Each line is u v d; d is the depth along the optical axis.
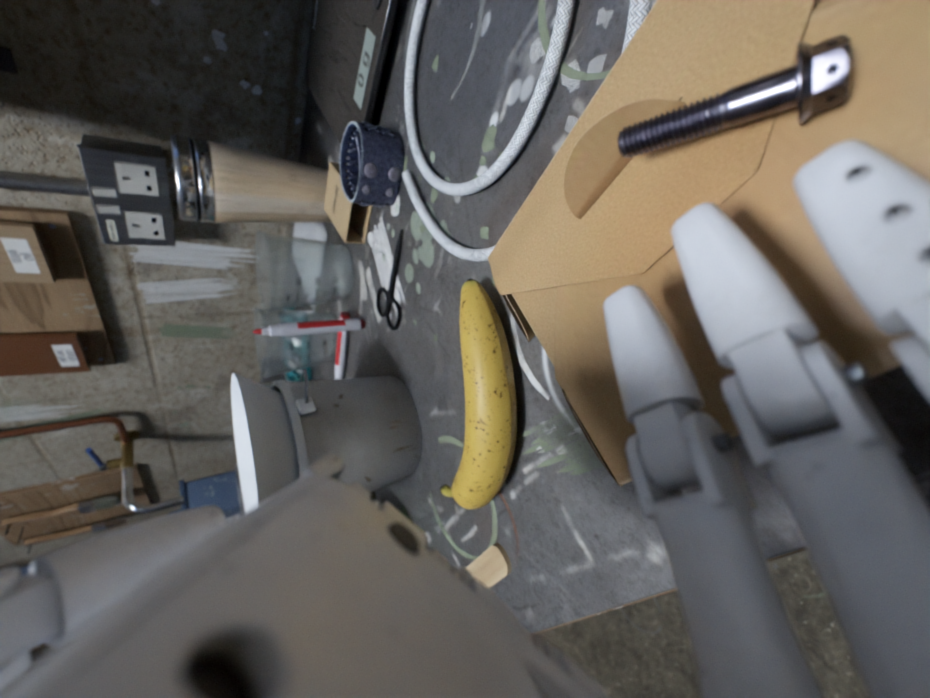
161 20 0.449
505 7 0.235
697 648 0.057
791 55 0.084
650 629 1.176
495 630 0.053
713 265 0.071
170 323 0.763
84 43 0.436
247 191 0.430
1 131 0.460
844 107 0.078
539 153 0.225
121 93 0.481
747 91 0.081
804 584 0.857
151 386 0.864
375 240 0.419
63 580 0.061
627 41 0.161
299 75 0.548
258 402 0.306
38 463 0.890
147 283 0.679
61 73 0.446
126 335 0.740
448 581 0.057
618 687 1.294
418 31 0.304
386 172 0.345
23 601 0.058
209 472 1.248
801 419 0.056
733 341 0.064
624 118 0.105
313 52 0.471
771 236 0.090
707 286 0.071
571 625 1.440
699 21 0.097
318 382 0.365
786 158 0.087
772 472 0.056
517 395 0.260
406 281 0.372
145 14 0.440
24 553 1.136
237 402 0.385
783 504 0.146
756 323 0.062
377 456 0.347
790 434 0.059
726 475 0.064
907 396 0.118
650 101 0.101
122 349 0.759
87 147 0.476
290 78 0.546
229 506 1.071
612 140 0.109
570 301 0.139
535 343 0.242
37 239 0.531
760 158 0.090
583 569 0.228
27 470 0.891
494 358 0.241
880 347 0.077
